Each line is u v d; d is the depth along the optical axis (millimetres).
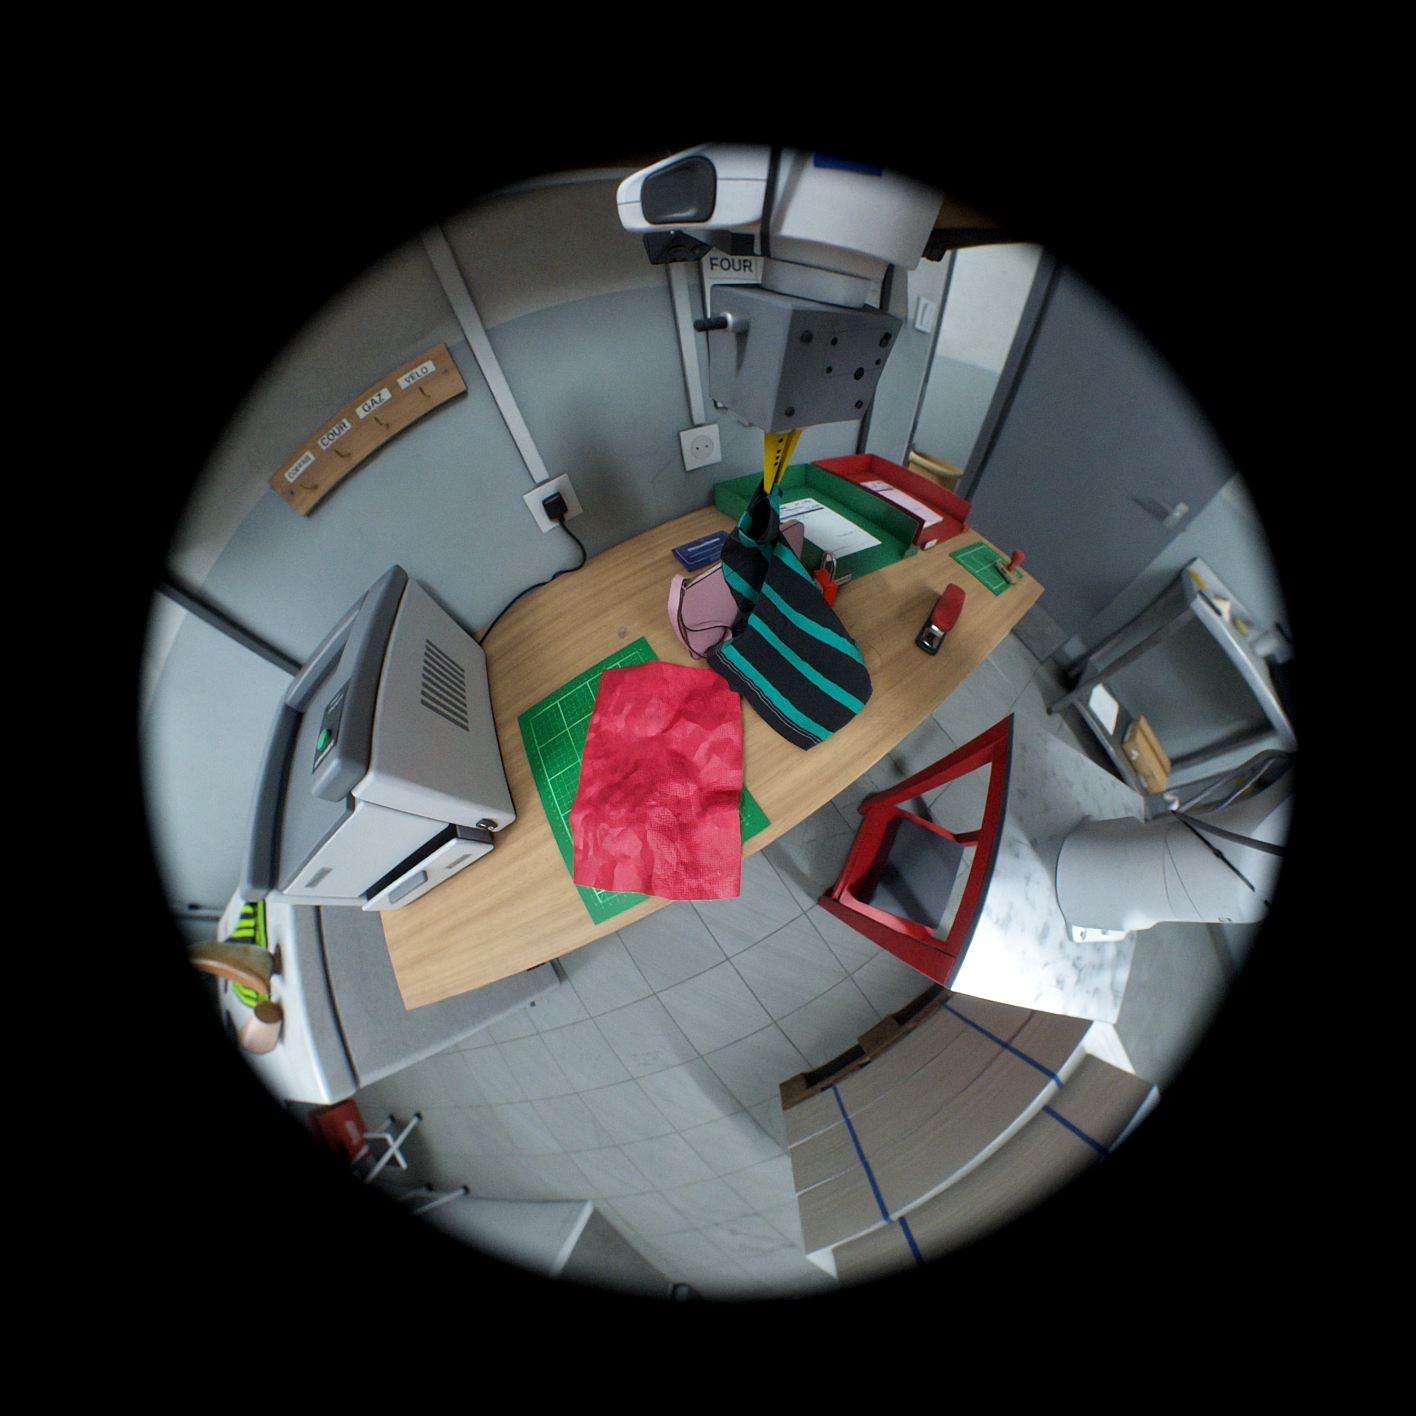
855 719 336
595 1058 672
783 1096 532
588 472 386
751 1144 475
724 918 897
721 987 793
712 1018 743
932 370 883
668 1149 473
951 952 237
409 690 217
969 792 957
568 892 285
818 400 104
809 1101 470
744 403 111
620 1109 565
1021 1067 212
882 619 393
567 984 810
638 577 476
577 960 853
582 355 217
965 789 964
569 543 478
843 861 933
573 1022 740
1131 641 653
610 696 360
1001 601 397
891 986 716
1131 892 117
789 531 319
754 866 962
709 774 321
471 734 306
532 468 319
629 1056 680
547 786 336
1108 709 782
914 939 321
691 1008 765
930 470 1253
